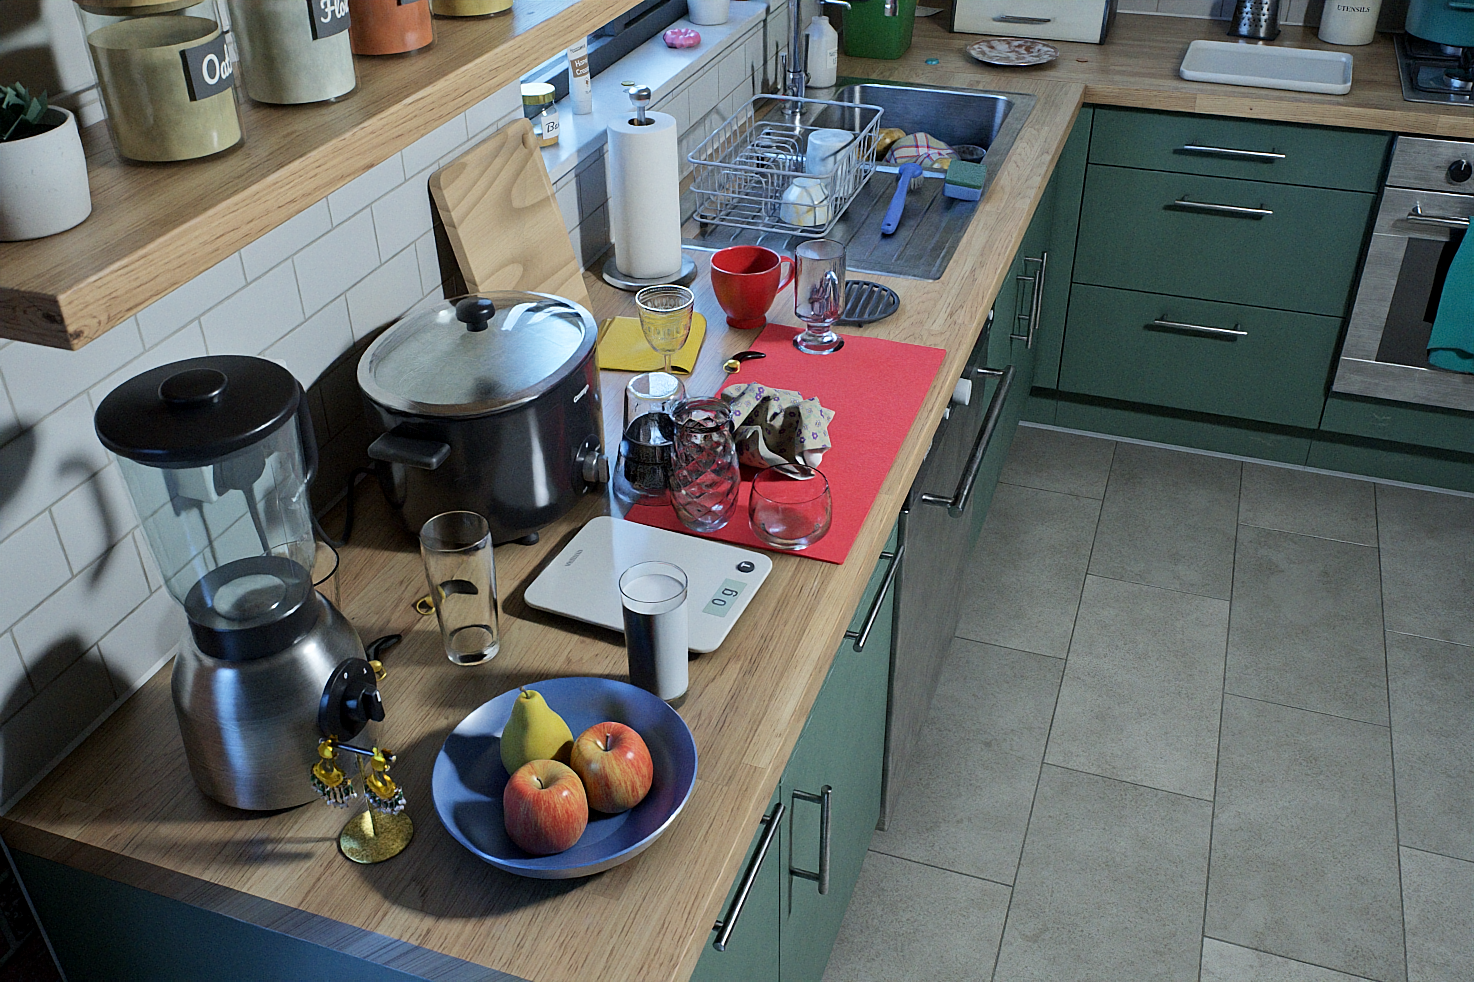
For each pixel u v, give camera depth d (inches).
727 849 44.36
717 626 52.83
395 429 55.18
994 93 110.37
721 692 50.70
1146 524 121.52
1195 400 125.87
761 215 87.43
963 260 83.15
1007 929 84.93
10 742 45.86
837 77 114.39
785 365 71.77
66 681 47.82
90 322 34.50
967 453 90.86
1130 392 127.64
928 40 123.93
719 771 47.30
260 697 43.47
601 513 60.66
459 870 43.74
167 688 51.21
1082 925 85.13
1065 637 108.53
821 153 88.36
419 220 64.26
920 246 85.39
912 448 64.98
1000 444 113.36
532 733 45.00
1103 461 130.37
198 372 40.66
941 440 77.89
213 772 44.94
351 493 61.13
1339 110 107.19
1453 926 84.77
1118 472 128.71
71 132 36.15
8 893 47.59
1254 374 122.64
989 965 82.73
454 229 65.11
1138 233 119.38
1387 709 101.19
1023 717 100.89
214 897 43.93
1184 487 126.44
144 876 44.75
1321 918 85.38
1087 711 101.35
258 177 40.09
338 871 43.76
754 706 50.04
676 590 48.28
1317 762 96.70
